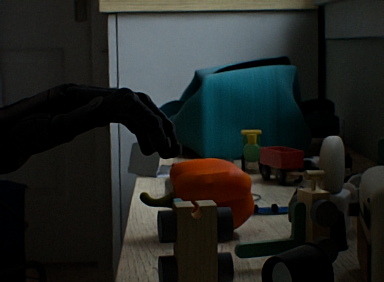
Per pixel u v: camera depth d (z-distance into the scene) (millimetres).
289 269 592
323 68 2004
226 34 1960
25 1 3360
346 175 1314
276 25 1961
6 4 3359
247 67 1746
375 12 1449
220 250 851
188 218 626
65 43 3380
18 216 2634
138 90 1968
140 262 809
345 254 828
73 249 3462
